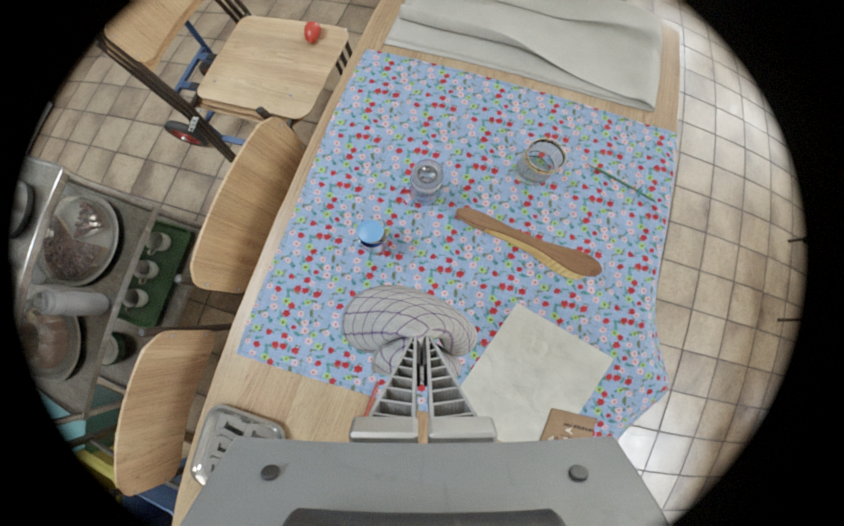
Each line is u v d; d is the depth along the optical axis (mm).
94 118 1583
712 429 1313
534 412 648
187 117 1104
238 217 726
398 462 108
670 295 1413
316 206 719
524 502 91
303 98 992
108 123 1575
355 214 715
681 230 1458
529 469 103
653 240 700
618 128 743
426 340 205
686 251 1443
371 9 1658
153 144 1549
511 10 790
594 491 92
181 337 685
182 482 630
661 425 1324
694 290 1415
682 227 1460
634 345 666
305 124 1552
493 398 654
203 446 634
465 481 100
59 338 848
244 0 1687
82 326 899
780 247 1441
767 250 1440
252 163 708
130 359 1194
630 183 722
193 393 775
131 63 811
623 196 718
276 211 841
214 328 788
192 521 82
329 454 112
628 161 730
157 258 1252
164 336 640
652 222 706
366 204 718
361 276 694
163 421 696
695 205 1477
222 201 670
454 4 793
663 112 752
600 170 721
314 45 1024
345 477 102
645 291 684
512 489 96
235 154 1415
